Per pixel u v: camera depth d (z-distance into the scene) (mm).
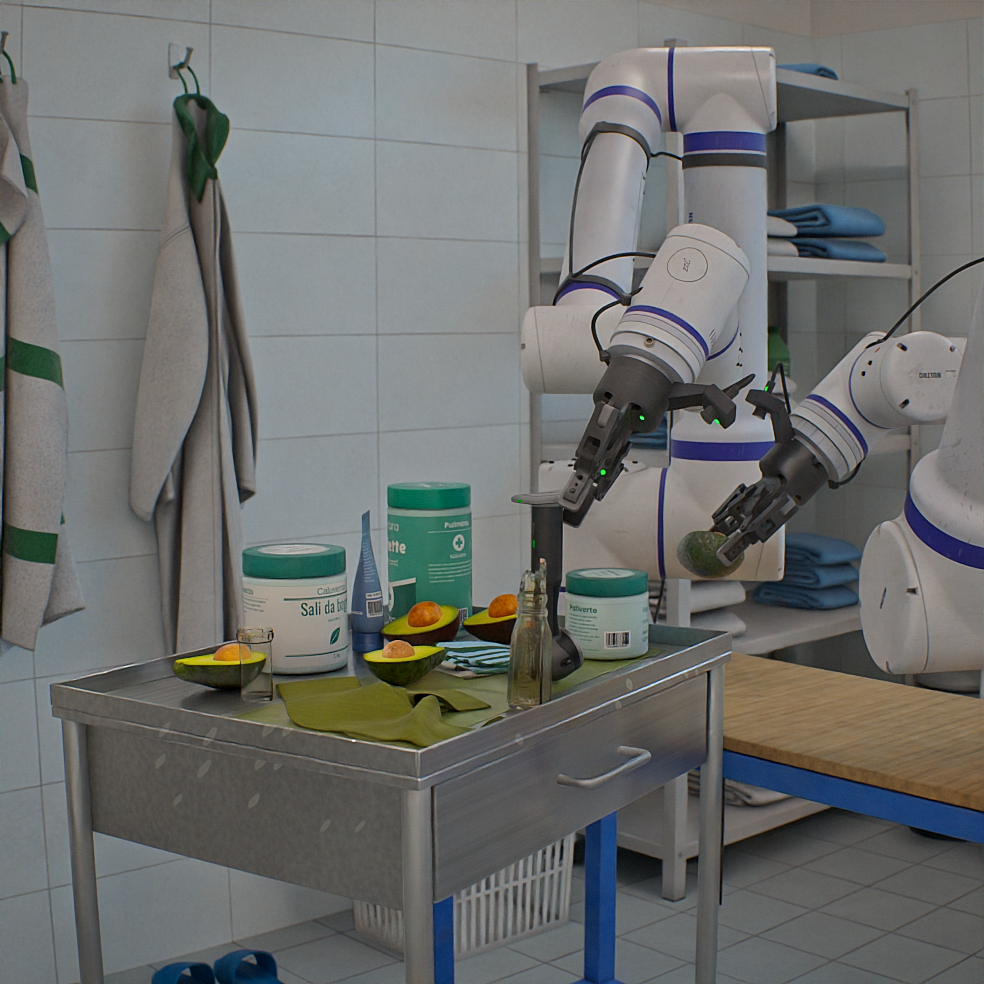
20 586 2622
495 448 3521
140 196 2887
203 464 2862
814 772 1769
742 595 3509
